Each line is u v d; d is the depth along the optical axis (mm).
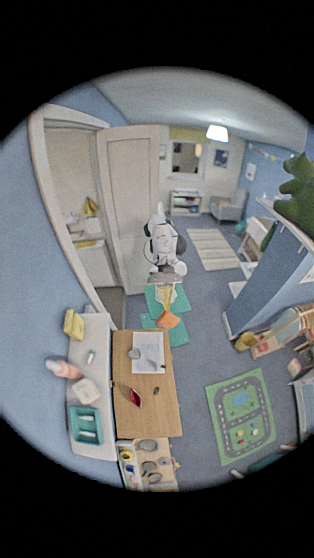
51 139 645
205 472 617
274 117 483
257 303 1236
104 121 651
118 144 772
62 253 466
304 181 397
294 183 440
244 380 1403
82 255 1561
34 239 303
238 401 1239
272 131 883
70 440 218
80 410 303
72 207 1237
